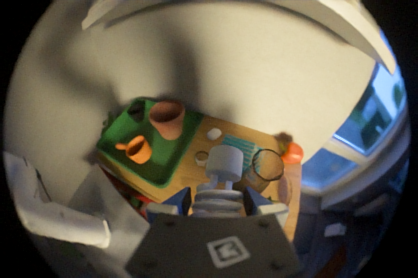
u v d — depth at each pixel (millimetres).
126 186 538
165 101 462
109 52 459
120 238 231
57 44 180
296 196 349
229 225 58
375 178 286
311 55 225
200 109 571
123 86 643
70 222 117
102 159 427
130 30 343
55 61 228
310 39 193
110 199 301
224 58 355
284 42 241
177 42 356
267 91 382
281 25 207
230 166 137
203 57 376
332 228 638
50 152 339
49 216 62
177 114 494
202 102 534
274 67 312
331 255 464
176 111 487
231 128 533
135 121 536
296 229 840
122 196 321
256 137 506
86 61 440
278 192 366
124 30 345
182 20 287
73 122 496
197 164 422
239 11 222
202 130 525
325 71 231
